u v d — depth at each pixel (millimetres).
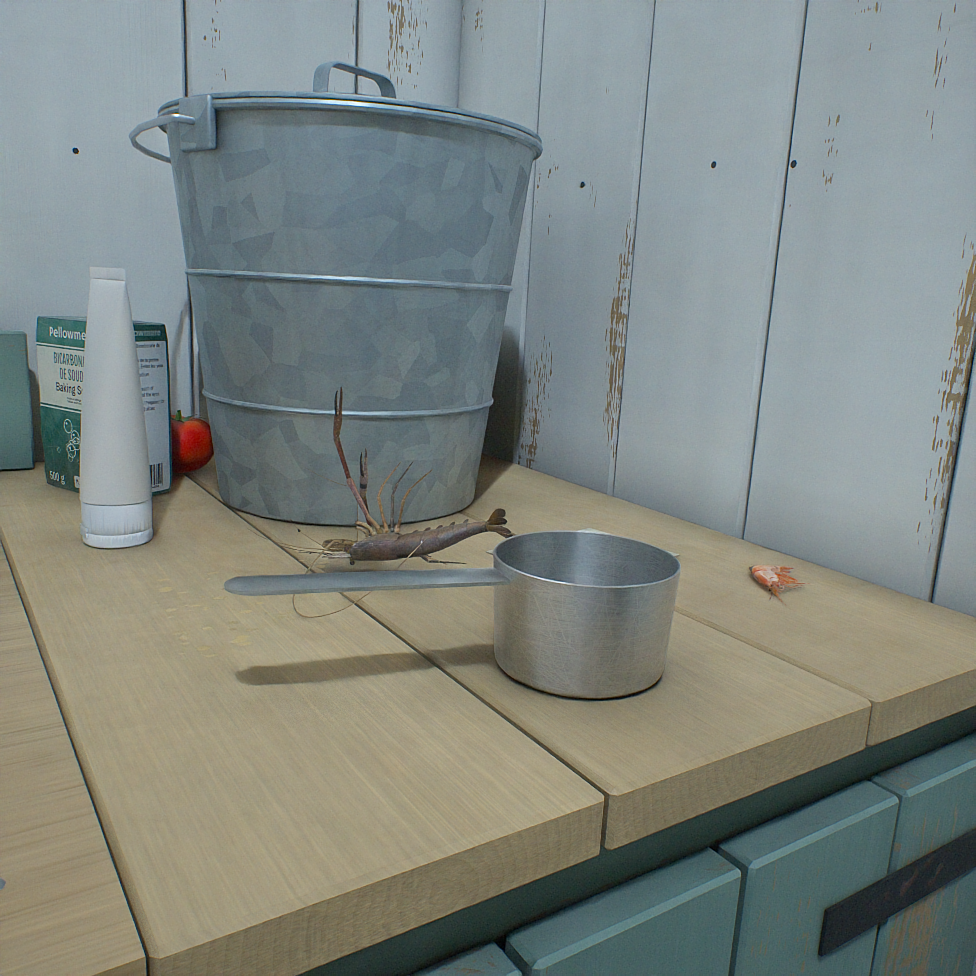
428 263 542
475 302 577
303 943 233
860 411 526
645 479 687
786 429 572
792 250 557
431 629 417
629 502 696
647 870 331
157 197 743
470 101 851
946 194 473
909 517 505
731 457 612
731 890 329
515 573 351
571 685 349
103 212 723
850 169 519
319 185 511
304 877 240
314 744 308
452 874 257
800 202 549
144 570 479
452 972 274
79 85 695
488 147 543
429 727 325
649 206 660
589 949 291
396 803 276
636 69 661
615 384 708
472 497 660
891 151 497
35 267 705
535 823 272
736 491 611
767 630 438
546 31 747
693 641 419
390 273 534
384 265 531
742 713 348
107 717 320
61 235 710
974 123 458
